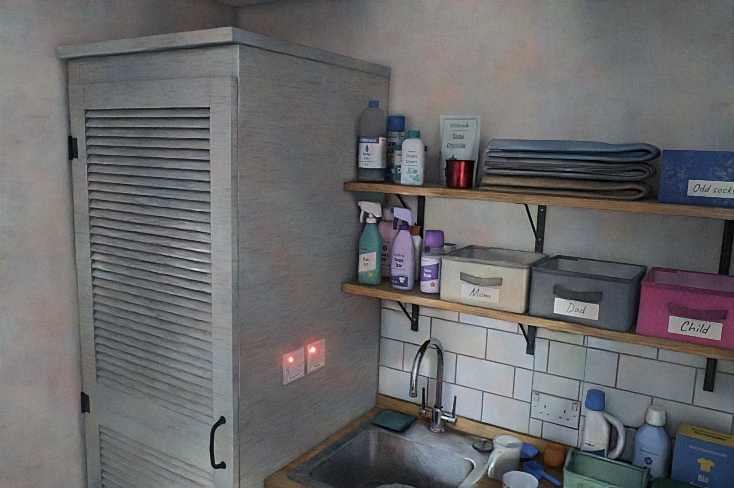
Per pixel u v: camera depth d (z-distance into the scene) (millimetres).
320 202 1757
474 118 1804
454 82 1891
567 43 1697
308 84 1649
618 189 1475
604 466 1651
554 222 1778
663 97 1585
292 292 1692
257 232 1540
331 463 1824
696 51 1532
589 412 1692
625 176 1480
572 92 1706
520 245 1841
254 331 1573
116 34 1909
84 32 1817
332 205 1810
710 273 1556
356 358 2030
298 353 1730
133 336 1725
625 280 1448
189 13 2144
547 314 1566
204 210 1508
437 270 1782
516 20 1765
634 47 1607
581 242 1743
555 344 1812
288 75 1574
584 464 1679
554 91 1732
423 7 1916
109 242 1733
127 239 1706
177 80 1500
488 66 1827
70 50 1709
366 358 2087
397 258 1825
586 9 1659
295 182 1648
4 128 1651
